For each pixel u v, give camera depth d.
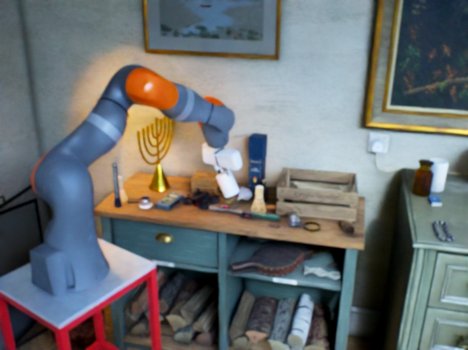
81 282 1.685
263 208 2.171
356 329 2.581
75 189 1.567
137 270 1.810
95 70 2.393
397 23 1.986
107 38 2.319
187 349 2.354
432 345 1.715
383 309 2.370
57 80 2.460
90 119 1.650
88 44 2.352
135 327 2.402
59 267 1.654
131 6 2.236
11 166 2.417
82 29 2.330
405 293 1.700
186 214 2.108
